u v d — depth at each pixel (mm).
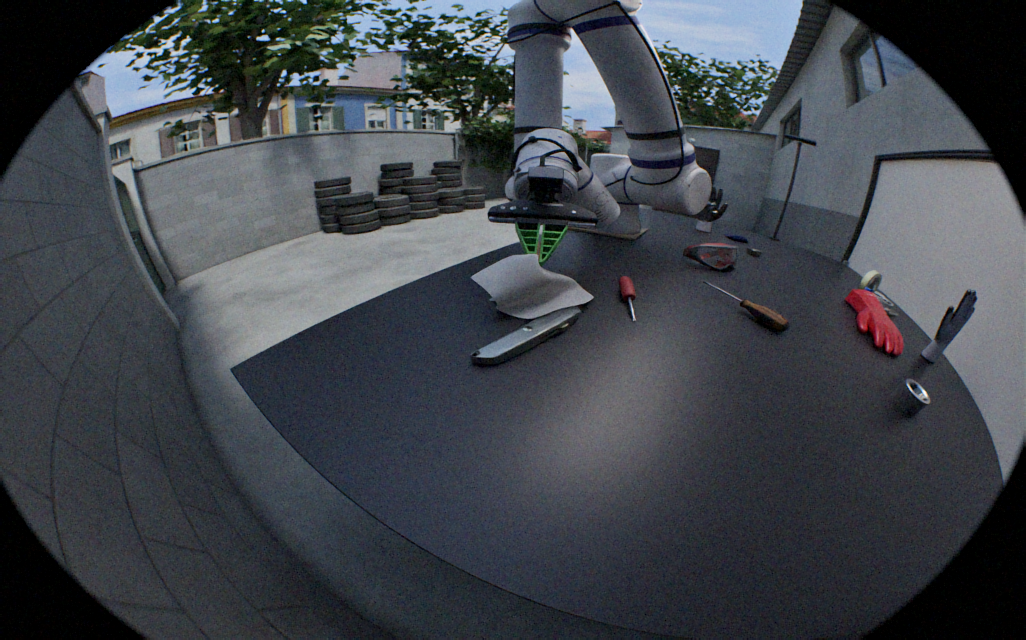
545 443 212
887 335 292
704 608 72
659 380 271
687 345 323
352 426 219
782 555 91
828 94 712
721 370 281
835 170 1106
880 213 595
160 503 274
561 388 265
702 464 182
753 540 112
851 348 307
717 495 155
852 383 238
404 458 196
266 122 6018
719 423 217
